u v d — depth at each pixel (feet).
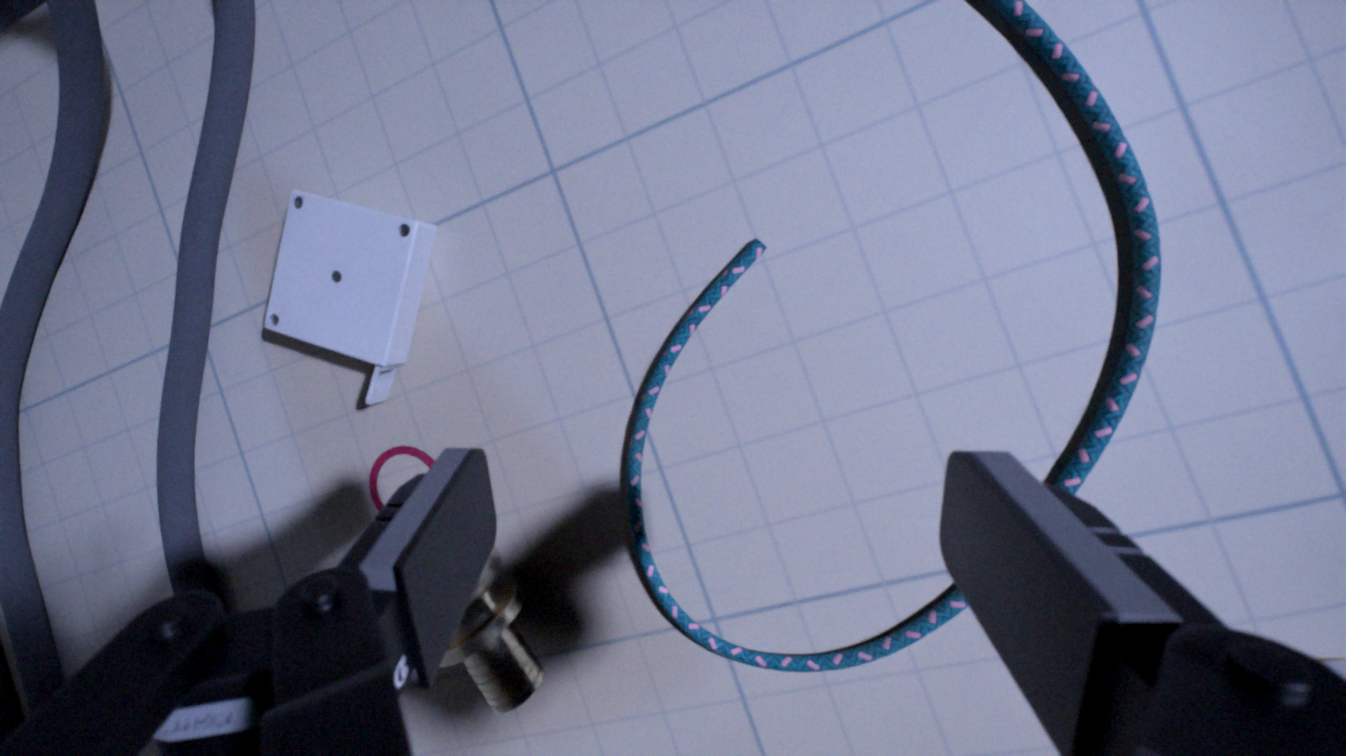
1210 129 0.498
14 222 0.862
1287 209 0.488
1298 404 0.493
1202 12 0.496
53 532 0.876
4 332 0.827
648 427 0.635
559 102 0.641
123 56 0.793
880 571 0.582
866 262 0.570
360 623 0.239
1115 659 0.210
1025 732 0.557
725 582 0.622
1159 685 0.179
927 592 0.572
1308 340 0.490
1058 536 0.244
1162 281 0.512
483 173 0.668
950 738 0.574
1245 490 0.505
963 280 0.549
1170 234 0.508
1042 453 0.541
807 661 0.592
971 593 0.302
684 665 0.638
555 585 0.672
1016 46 0.529
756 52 0.586
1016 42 0.529
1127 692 0.205
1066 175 0.525
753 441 0.607
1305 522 0.496
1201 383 0.509
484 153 0.667
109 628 0.857
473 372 0.685
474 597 0.592
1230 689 0.176
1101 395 0.527
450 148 0.677
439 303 0.691
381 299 0.654
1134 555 0.248
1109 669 0.213
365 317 0.661
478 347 0.681
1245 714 0.169
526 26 0.646
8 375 0.844
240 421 0.776
